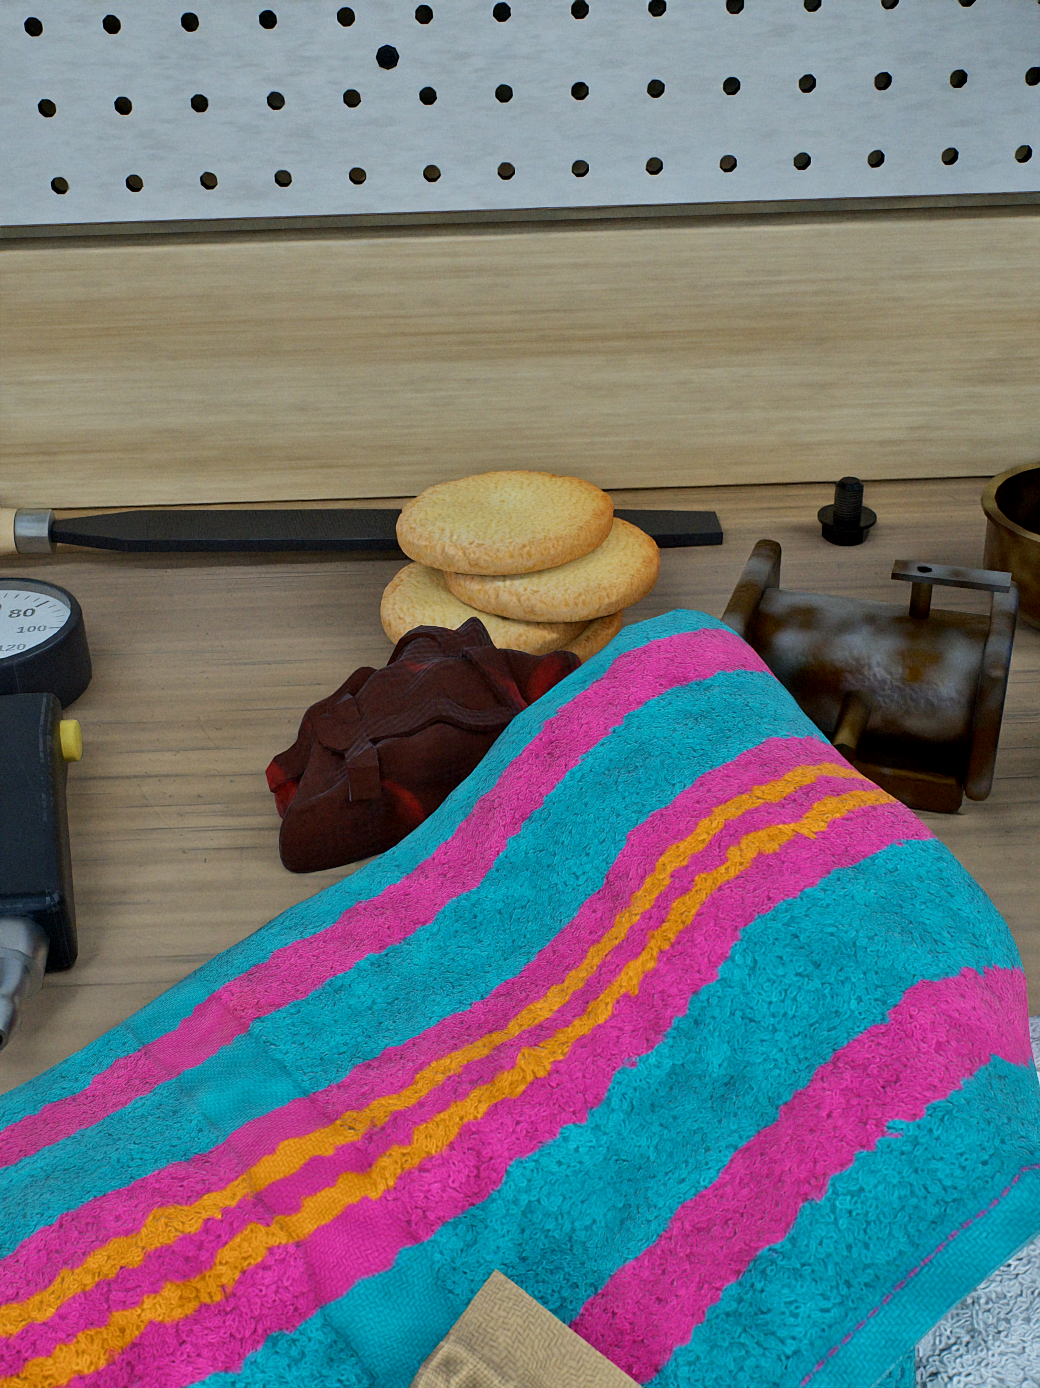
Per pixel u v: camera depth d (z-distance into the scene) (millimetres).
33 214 566
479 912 346
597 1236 280
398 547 579
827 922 296
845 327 598
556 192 567
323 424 612
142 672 521
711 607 549
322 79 545
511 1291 259
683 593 558
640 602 553
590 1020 306
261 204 566
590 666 383
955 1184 257
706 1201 272
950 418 618
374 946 347
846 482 578
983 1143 261
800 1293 252
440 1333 277
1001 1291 269
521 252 581
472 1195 288
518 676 450
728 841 317
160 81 544
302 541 577
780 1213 262
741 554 582
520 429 615
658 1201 278
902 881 306
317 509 597
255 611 554
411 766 427
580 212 595
